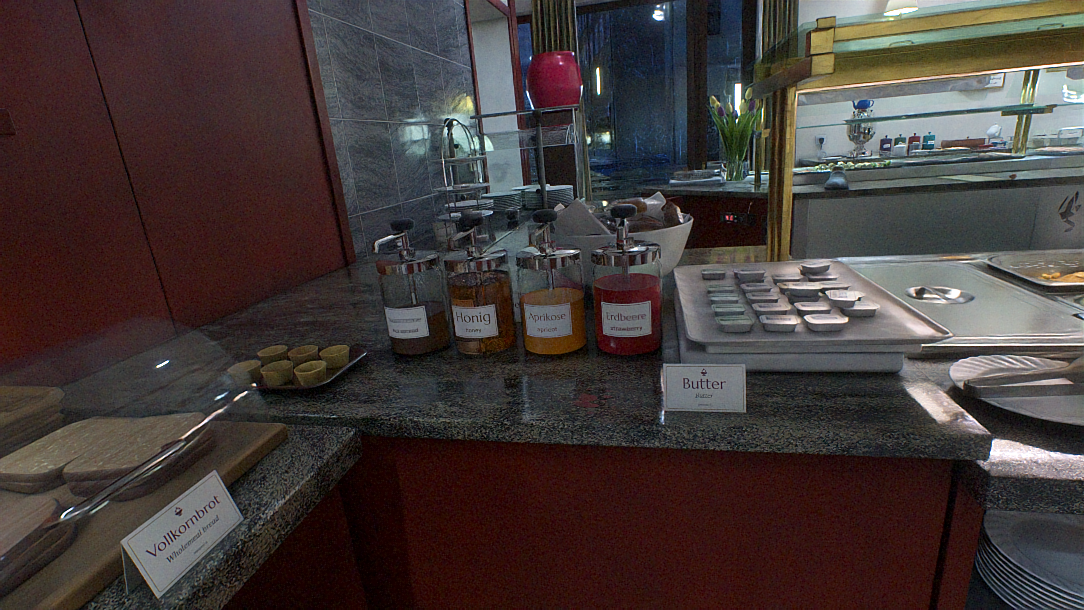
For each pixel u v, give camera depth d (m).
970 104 4.521
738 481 0.624
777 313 0.715
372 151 1.828
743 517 0.638
